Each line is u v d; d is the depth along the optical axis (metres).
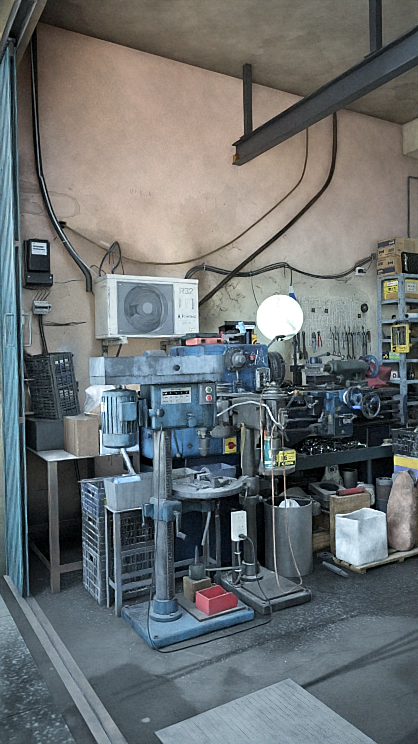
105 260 3.943
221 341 3.338
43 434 3.205
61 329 3.785
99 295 3.697
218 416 3.001
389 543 3.362
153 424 2.422
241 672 2.131
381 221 5.338
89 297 3.884
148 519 2.863
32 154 3.688
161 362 2.405
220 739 1.750
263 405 2.757
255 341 3.520
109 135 3.958
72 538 3.810
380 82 3.177
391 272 5.073
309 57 4.216
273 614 2.611
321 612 2.621
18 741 1.767
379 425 4.010
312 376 3.729
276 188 4.705
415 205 5.582
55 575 2.899
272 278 4.683
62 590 2.939
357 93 3.304
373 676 2.086
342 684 2.039
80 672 2.153
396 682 2.044
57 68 3.772
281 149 4.732
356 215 5.172
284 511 3.054
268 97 4.663
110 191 3.962
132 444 2.365
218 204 4.415
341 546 3.195
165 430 2.467
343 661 2.193
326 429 3.584
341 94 3.436
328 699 1.951
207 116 4.365
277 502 3.305
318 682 2.055
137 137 4.066
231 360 3.253
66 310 3.802
